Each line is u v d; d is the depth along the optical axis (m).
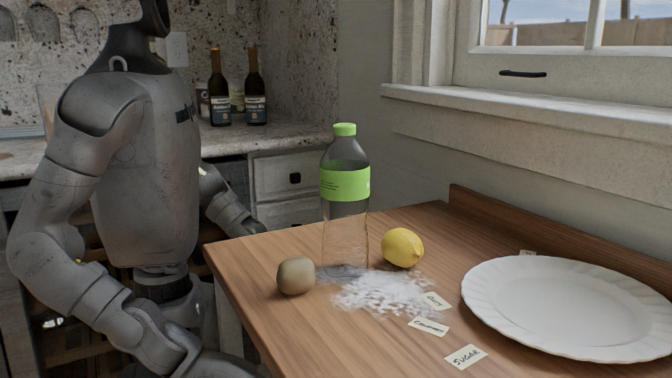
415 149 1.057
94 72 0.642
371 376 0.459
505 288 0.603
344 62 1.287
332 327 0.538
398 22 1.021
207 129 1.416
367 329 0.533
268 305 0.584
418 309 0.572
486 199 0.829
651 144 0.593
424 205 0.931
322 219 1.448
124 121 0.569
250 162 1.314
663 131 0.552
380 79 1.142
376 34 1.131
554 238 0.715
